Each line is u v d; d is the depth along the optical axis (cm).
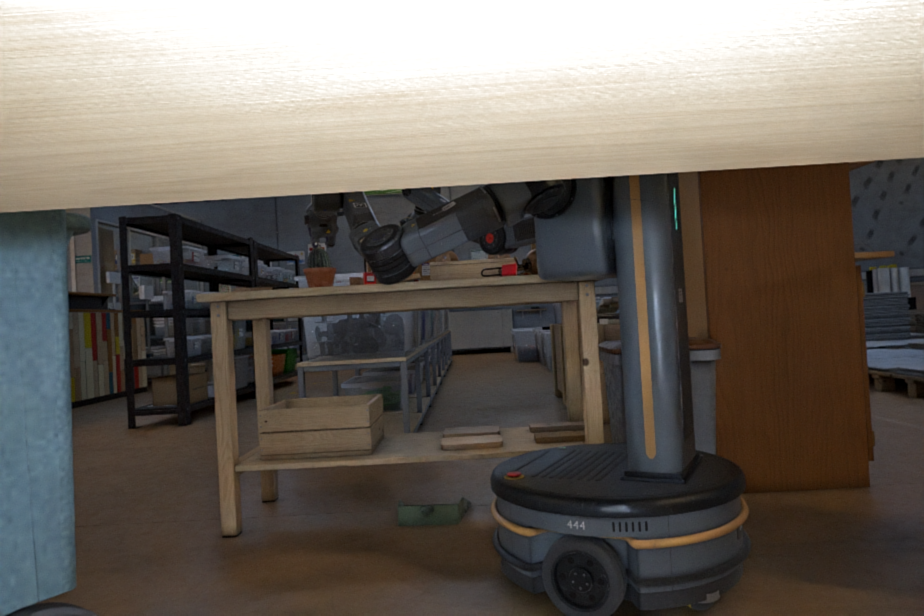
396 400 423.6
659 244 144.7
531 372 716.2
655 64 18.7
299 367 328.0
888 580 148.9
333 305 207.5
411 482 263.0
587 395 204.7
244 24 14.8
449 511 206.8
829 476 221.7
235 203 1134.9
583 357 205.0
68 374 103.0
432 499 236.6
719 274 223.5
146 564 186.4
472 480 260.7
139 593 165.8
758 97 22.3
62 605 99.5
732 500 139.7
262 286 758.5
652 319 144.9
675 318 147.5
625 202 147.4
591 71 19.0
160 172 28.0
